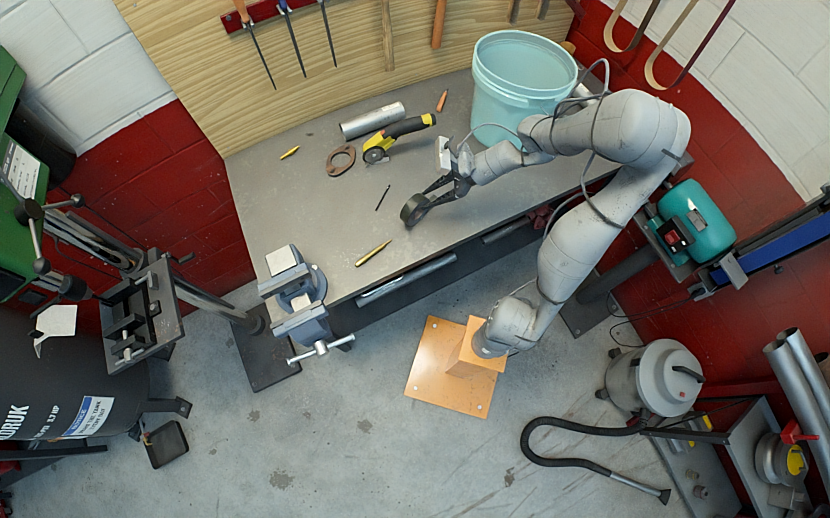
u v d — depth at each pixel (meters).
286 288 0.704
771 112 0.682
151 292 0.776
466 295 1.802
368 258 0.875
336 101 1.045
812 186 0.657
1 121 0.349
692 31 0.772
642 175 0.376
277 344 1.637
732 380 1.190
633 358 1.388
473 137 1.045
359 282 0.862
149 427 1.483
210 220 1.229
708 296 1.192
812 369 0.677
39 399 0.736
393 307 1.579
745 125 0.776
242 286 1.786
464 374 1.450
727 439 0.975
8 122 0.395
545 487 1.466
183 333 0.754
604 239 0.430
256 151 1.013
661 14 0.828
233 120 0.896
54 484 1.292
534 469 1.498
